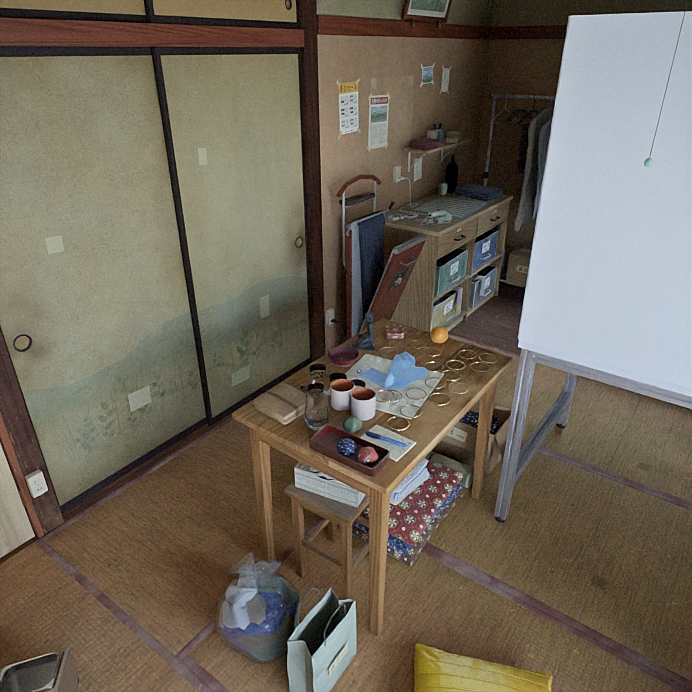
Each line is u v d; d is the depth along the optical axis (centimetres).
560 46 396.2
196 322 263.5
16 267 193.9
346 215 335.8
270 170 275.4
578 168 160.0
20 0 172.9
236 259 273.4
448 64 383.7
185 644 184.3
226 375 290.6
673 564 212.4
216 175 249.2
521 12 402.7
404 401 186.3
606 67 146.5
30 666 163.7
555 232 170.8
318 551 195.2
